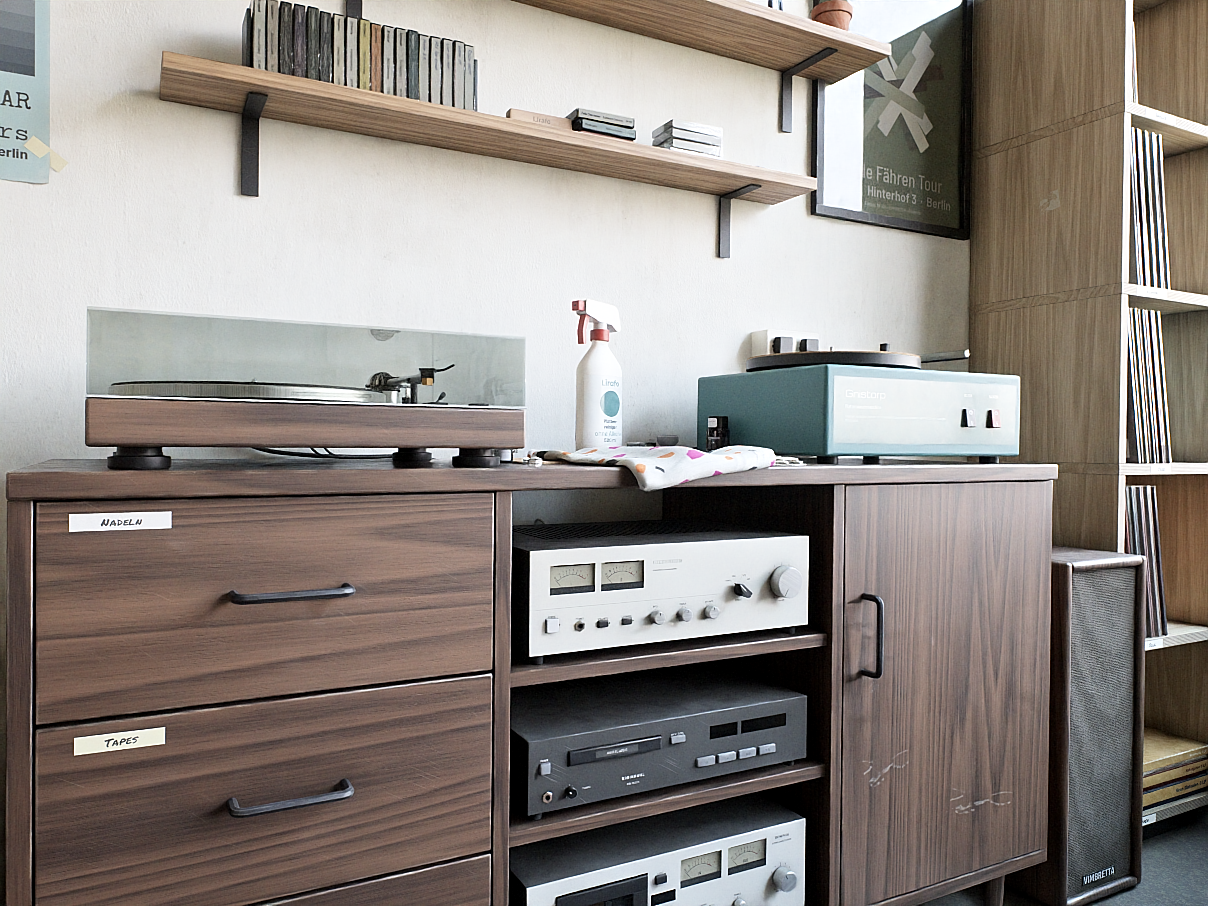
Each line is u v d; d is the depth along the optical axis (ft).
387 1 4.596
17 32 3.834
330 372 4.483
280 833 2.949
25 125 3.852
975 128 6.660
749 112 5.715
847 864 4.162
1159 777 5.984
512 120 4.466
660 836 3.909
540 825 3.445
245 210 4.283
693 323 5.530
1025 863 4.778
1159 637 5.924
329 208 4.471
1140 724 5.413
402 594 3.135
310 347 4.435
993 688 4.636
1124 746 5.395
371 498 3.078
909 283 6.420
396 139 4.588
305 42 4.157
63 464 3.202
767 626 3.987
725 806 4.238
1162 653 6.571
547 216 5.045
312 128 4.426
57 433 3.926
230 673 2.869
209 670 2.839
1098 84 5.811
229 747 2.870
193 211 4.175
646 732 3.690
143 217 4.076
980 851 4.604
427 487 3.139
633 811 3.638
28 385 3.872
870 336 6.245
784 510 4.403
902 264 6.384
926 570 4.387
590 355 4.561
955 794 4.508
